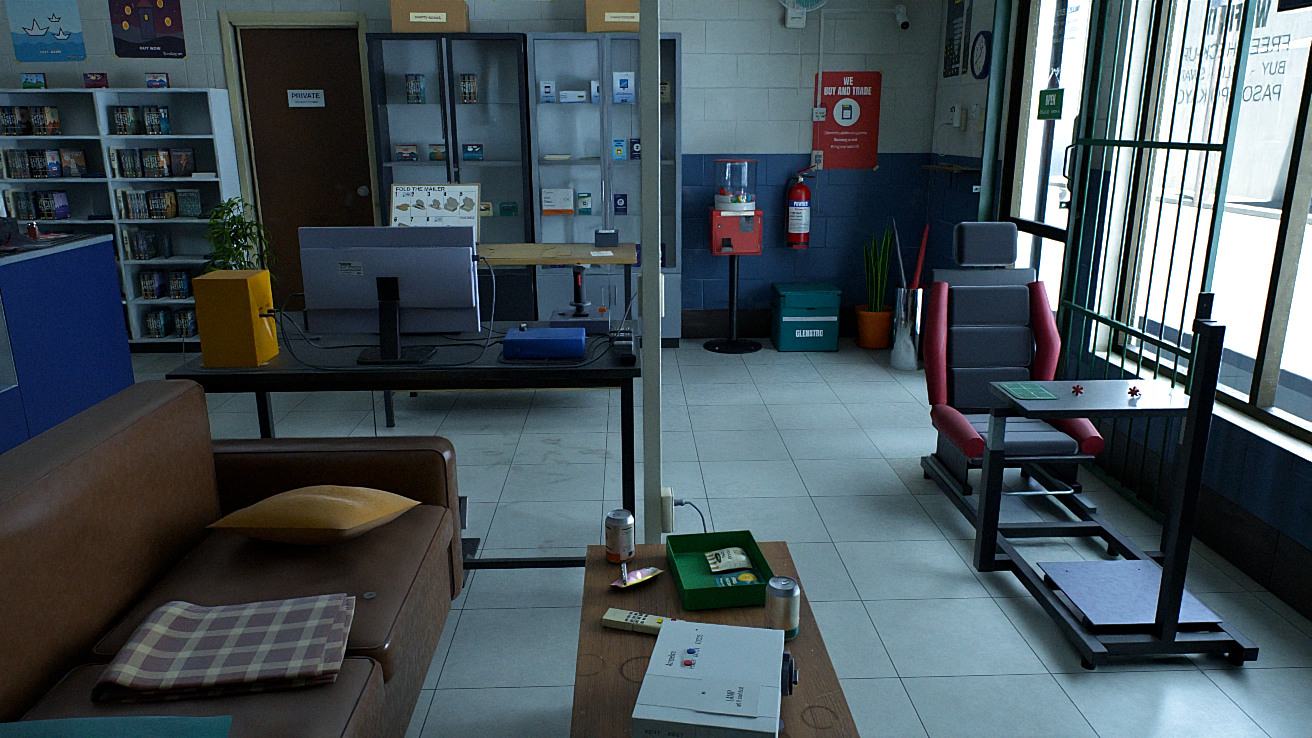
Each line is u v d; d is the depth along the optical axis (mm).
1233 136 2866
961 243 3576
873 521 3327
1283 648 2517
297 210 5899
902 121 5816
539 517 3372
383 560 2085
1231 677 2388
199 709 1566
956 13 5397
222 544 2177
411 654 2059
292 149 5798
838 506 3457
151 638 1707
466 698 2314
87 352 3877
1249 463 2900
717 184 5878
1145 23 3560
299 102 5722
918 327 5249
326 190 5872
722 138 5803
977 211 4909
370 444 2437
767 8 5608
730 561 2058
